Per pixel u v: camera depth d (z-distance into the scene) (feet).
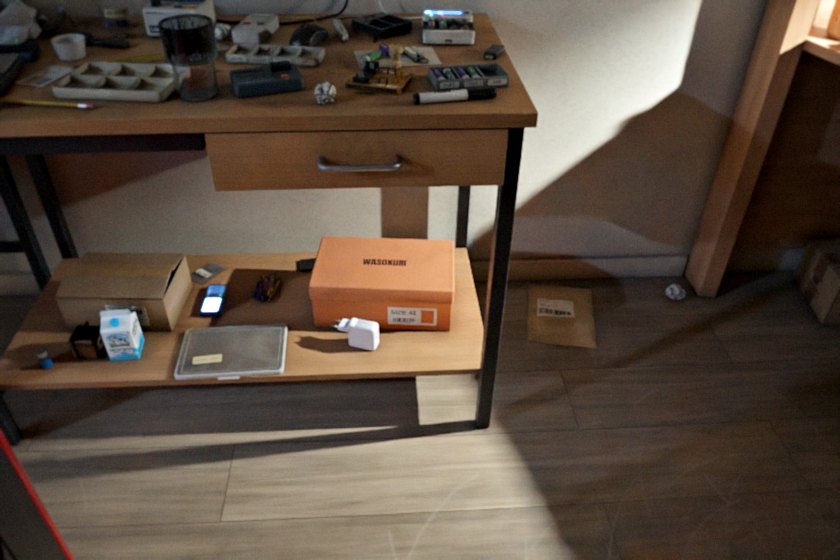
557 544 4.147
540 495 4.434
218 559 4.026
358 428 4.869
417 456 4.676
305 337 4.877
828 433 4.886
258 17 4.358
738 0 4.909
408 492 4.438
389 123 3.330
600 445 4.777
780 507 4.374
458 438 4.811
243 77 3.496
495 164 3.526
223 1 4.674
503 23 4.905
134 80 3.523
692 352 5.574
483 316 5.908
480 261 6.185
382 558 4.055
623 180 5.794
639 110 5.402
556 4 4.846
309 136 3.357
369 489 4.451
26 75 3.682
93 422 4.862
